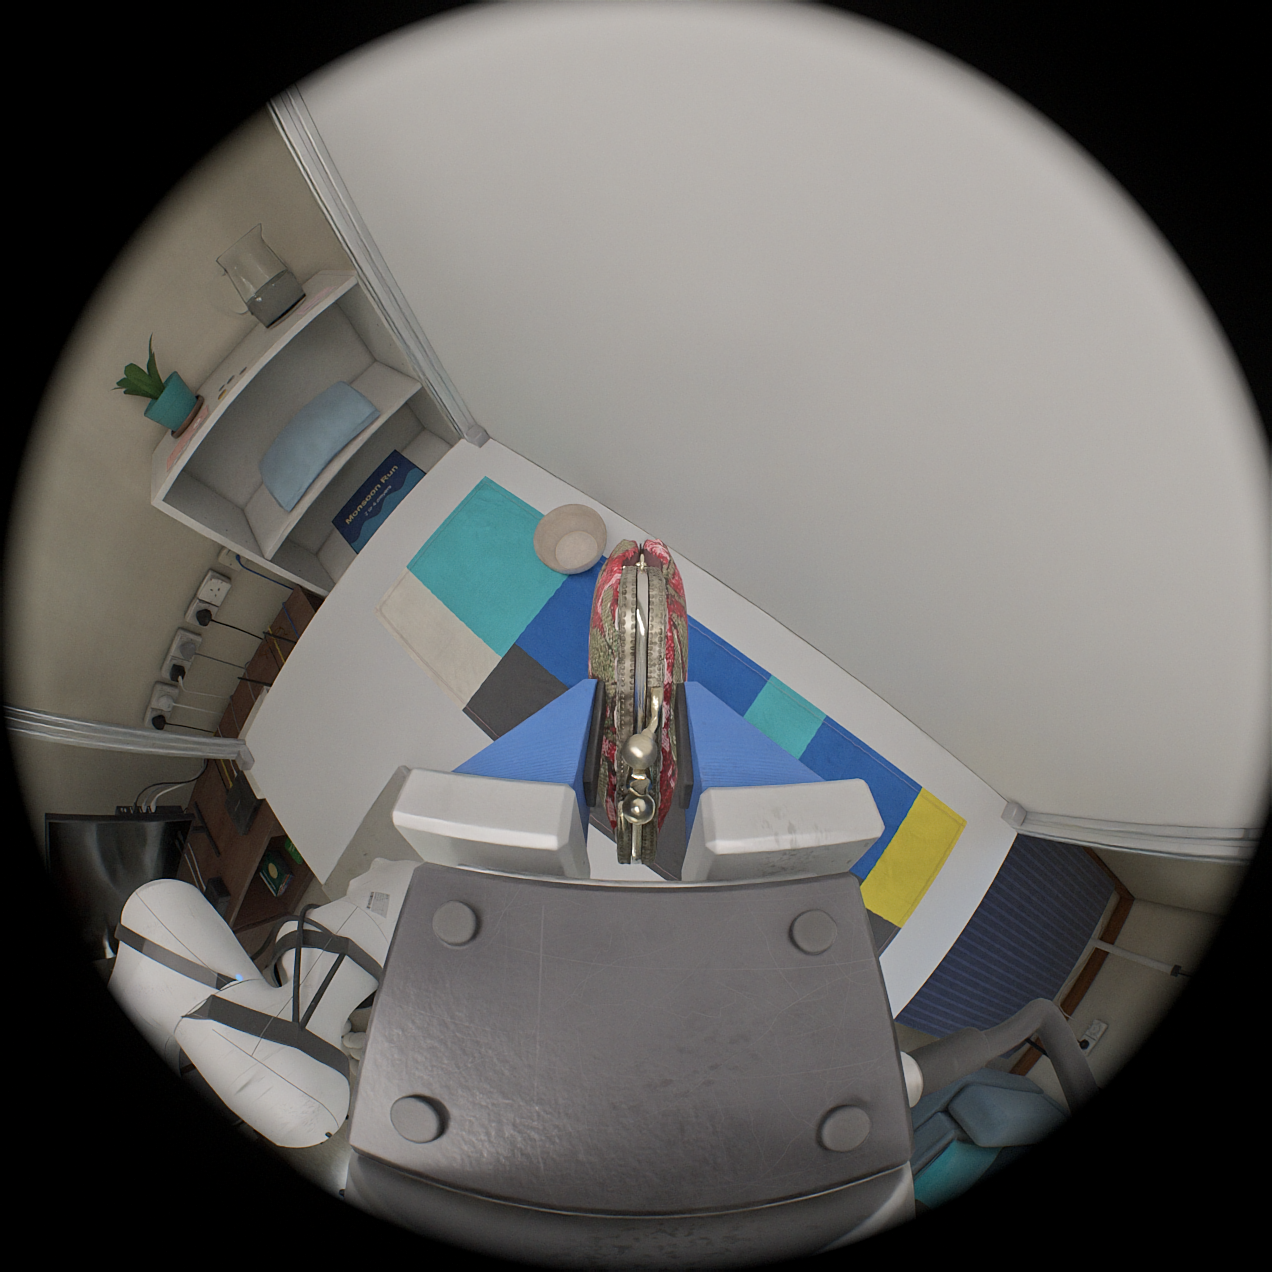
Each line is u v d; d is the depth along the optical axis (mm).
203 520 481
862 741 469
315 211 379
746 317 182
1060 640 188
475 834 51
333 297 441
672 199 132
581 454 476
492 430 594
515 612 540
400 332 383
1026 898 798
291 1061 95
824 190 92
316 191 158
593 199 149
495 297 280
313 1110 72
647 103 80
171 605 620
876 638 379
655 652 87
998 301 86
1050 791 315
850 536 287
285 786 485
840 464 234
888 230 93
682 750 82
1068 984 723
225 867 701
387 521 601
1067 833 297
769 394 224
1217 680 76
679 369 253
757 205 115
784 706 489
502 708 506
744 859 53
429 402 849
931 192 67
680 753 84
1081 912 723
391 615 552
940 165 54
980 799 431
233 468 624
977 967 753
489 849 53
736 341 202
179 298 260
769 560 405
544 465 590
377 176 161
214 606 746
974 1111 372
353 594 568
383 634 545
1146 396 59
